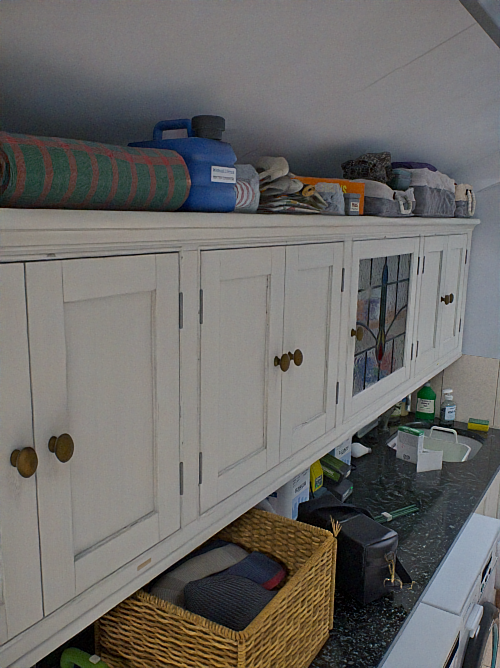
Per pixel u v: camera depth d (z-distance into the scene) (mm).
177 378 1065
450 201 2238
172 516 1103
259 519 1452
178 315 1046
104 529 971
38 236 772
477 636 1782
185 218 981
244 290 1230
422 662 1404
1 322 754
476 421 2797
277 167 1284
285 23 988
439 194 2153
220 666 1055
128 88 1015
